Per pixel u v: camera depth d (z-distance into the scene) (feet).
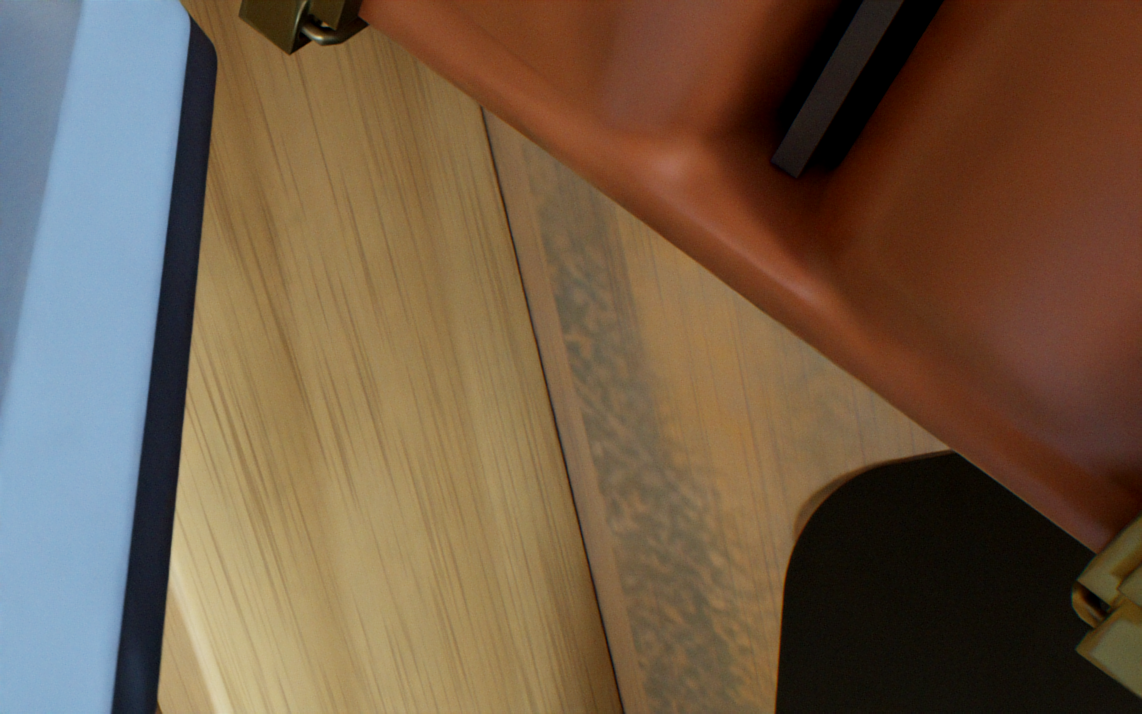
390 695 1.061
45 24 0.186
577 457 1.131
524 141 1.030
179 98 0.194
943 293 0.420
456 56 0.494
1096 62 0.368
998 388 0.429
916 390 0.444
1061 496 0.431
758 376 0.998
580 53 0.459
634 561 1.143
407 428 1.036
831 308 0.452
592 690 1.193
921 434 0.941
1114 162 0.376
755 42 0.445
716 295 0.990
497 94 0.491
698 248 0.469
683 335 1.021
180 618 0.953
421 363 1.035
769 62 0.453
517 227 1.068
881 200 0.428
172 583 0.941
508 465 1.100
